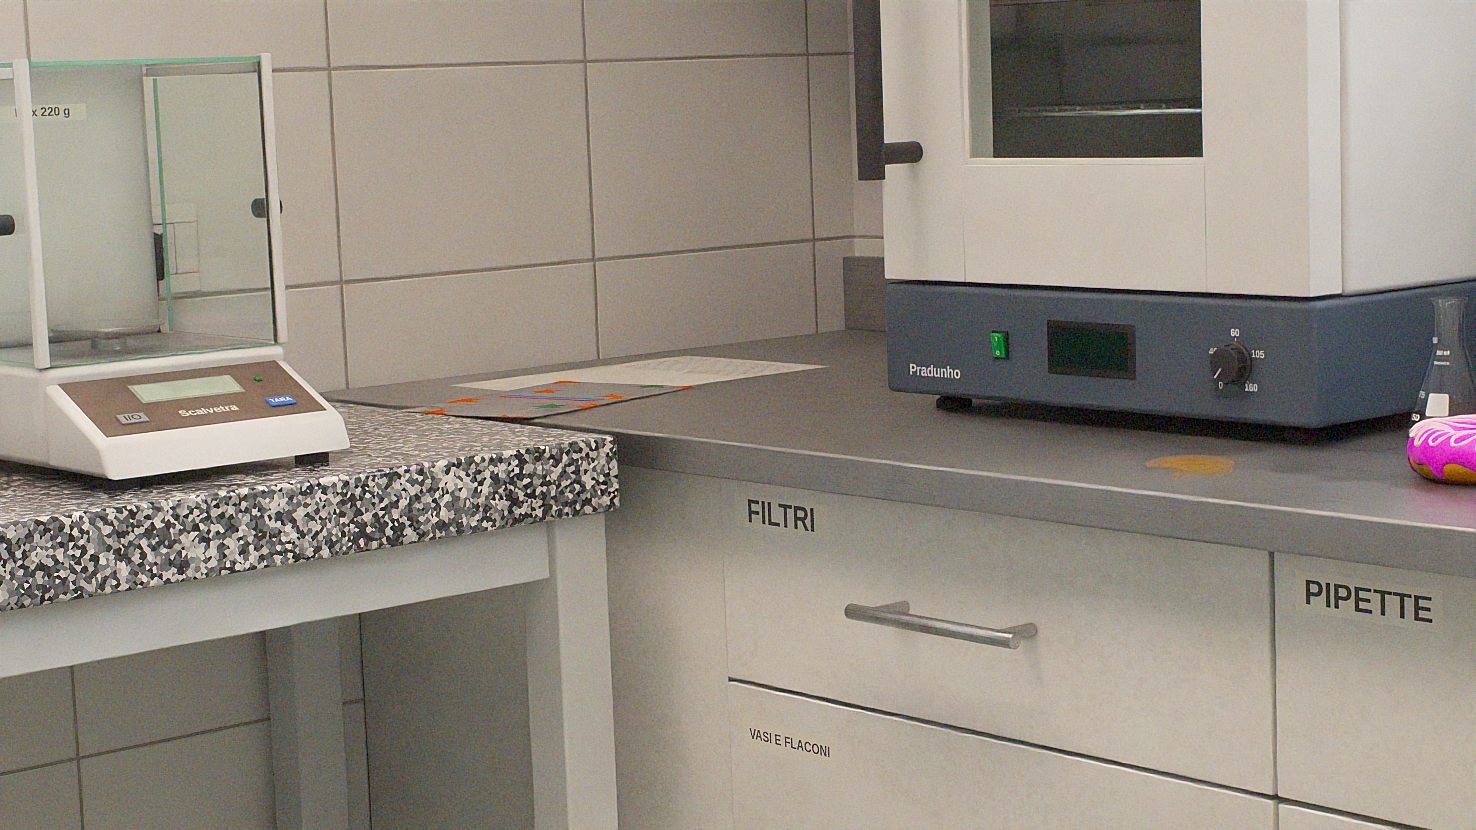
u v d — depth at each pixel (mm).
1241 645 1768
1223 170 1961
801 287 2940
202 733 2499
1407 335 1986
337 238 2556
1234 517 1717
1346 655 1705
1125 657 1847
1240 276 1960
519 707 2411
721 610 2180
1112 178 2042
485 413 2325
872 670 2044
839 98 2957
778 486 2103
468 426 2249
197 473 2028
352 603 2033
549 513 2115
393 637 2557
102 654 1902
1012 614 1925
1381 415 1976
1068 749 1897
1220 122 1958
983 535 1938
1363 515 1644
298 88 2518
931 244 2197
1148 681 1833
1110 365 2062
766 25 2882
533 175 2698
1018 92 2269
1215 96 1959
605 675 2181
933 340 2207
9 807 2380
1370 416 1966
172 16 2430
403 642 2545
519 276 2695
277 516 1957
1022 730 1930
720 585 2177
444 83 2622
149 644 1925
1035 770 1924
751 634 2148
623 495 2262
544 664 2170
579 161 2734
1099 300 2065
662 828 2271
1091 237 2065
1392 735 1685
